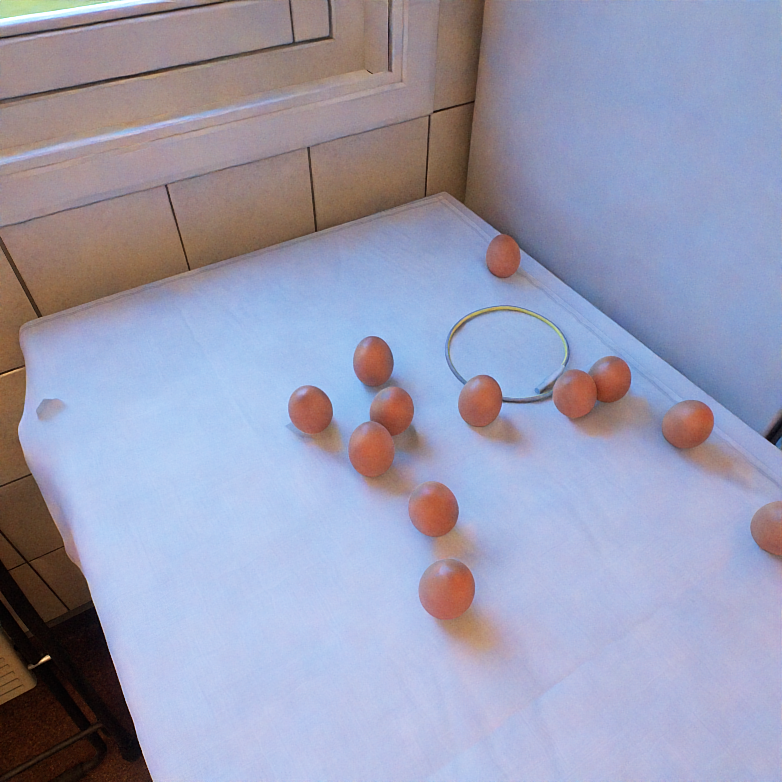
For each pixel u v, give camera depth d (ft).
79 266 2.615
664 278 2.421
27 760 3.376
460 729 1.463
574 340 2.379
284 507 1.871
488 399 1.965
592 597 1.684
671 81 2.087
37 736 3.791
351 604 1.668
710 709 1.496
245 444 2.033
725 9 1.854
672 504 1.885
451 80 2.987
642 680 1.540
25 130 2.372
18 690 3.121
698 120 2.057
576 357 2.316
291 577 1.719
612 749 1.437
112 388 2.199
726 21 1.865
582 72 2.386
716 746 1.442
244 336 2.387
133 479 1.938
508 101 2.794
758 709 1.496
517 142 2.845
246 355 2.316
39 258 2.508
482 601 1.675
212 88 2.629
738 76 1.895
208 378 2.235
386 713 1.486
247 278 2.633
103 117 2.483
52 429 2.077
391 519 1.845
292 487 1.920
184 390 2.194
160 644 1.591
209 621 1.635
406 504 1.880
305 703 1.500
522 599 1.679
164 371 2.257
